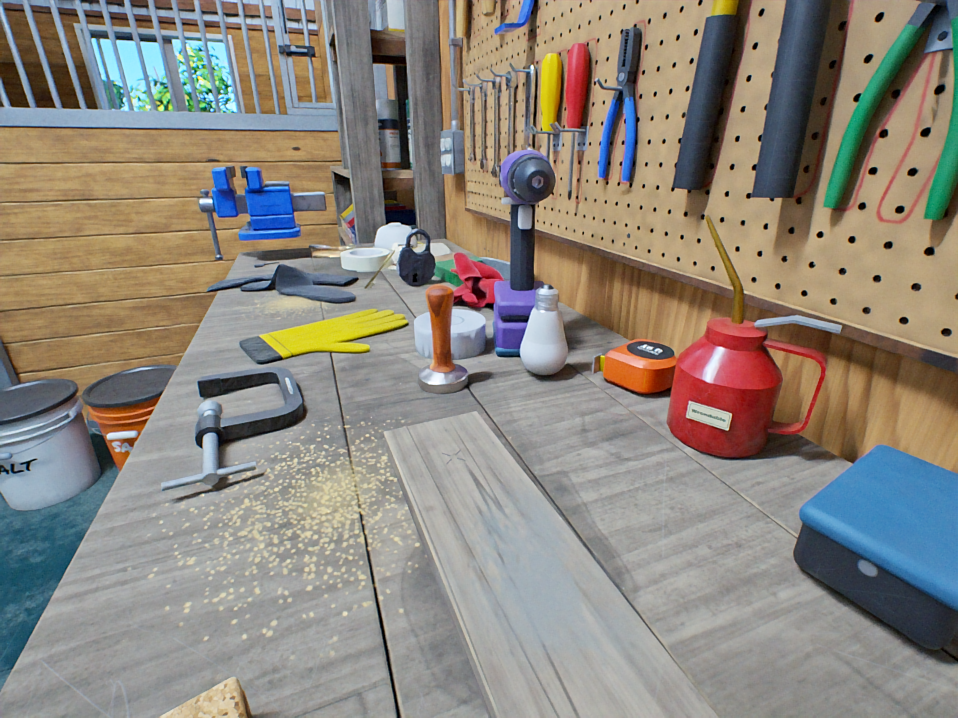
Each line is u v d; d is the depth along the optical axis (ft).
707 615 0.867
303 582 0.934
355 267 3.382
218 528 1.069
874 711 0.717
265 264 3.583
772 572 0.956
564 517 1.117
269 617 0.864
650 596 0.904
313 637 0.828
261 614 0.870
